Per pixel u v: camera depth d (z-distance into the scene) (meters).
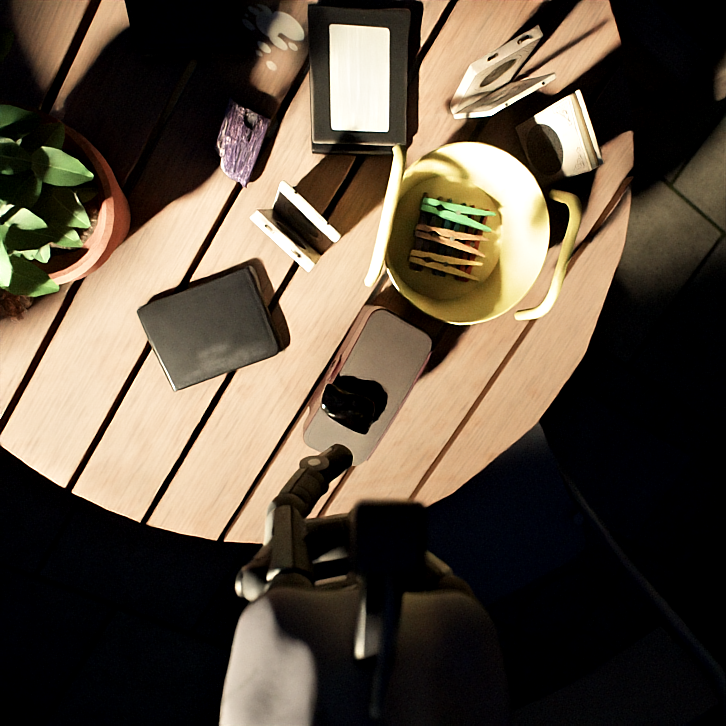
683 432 1.415
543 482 0.850
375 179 0.435
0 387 0.430
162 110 0.397
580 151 0.385
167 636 1.326
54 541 1.216
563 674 1.578
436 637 0.142
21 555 1.209
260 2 0.389
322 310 0.456
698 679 0.669
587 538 1.457
